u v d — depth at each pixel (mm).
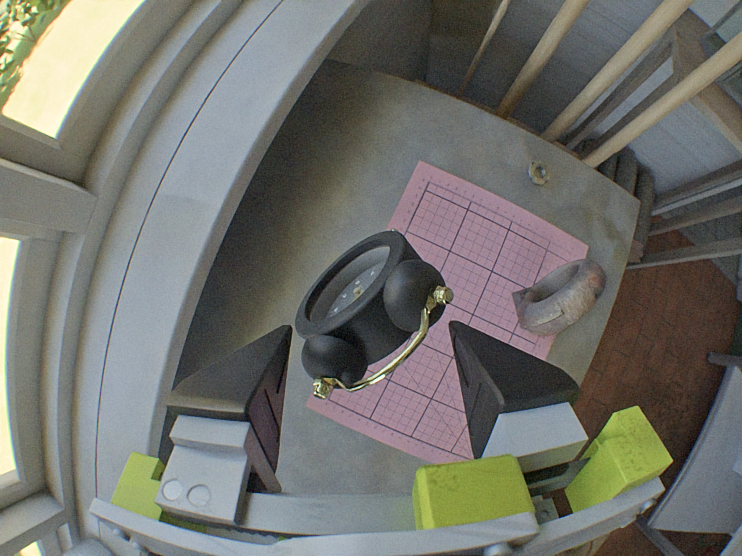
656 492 53
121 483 63
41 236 213
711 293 1074
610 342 1122
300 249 355
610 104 545
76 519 264
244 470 67
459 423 333
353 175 353
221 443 69
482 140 344
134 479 66
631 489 56
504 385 84
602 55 571
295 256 355
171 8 225
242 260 359
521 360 97
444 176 343
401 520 61
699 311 1079
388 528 59
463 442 331
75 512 264
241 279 359
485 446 87
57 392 241
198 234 257
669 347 1092
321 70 362
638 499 53
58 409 243
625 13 400
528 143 340
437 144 348
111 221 267
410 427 336
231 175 256
